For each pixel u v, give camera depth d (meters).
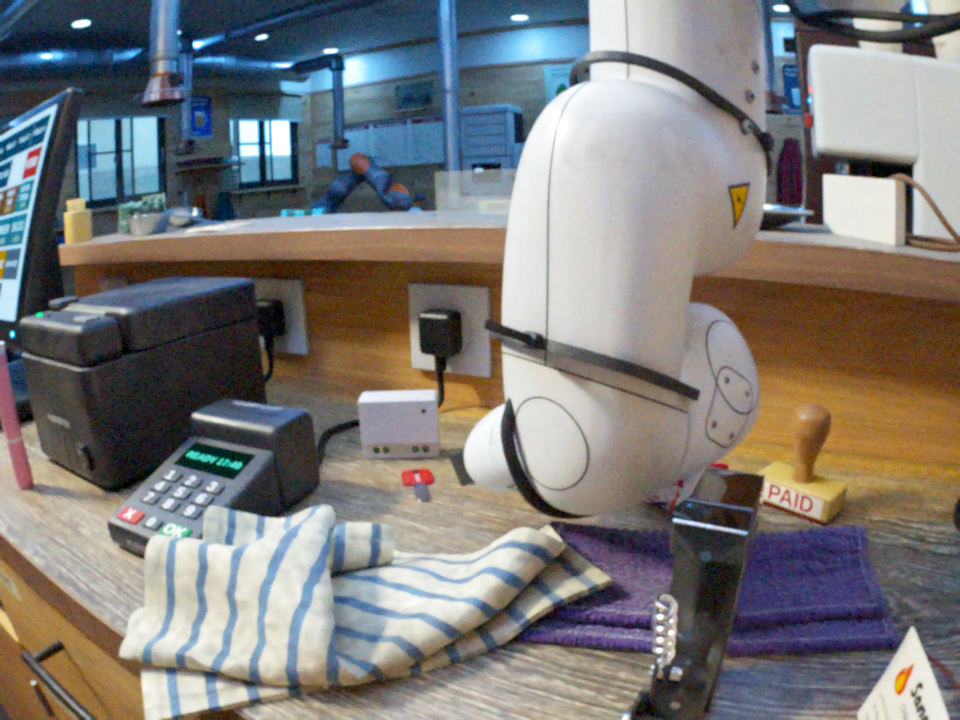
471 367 0.612
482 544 0.386
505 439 0.261
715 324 0.274
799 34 0.738
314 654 0.252
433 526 0.410
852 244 0.398
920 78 0.501
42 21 3.363
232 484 0.389
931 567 0.296
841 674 0.235
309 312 0.705
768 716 0.222
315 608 0.265
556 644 0.289
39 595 0.368
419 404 0.498
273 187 6.649
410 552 0.380
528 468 0.262
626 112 0.209
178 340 0.494
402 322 0.648
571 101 0.220
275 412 0.439
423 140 6.458
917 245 0.404
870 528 0.352
